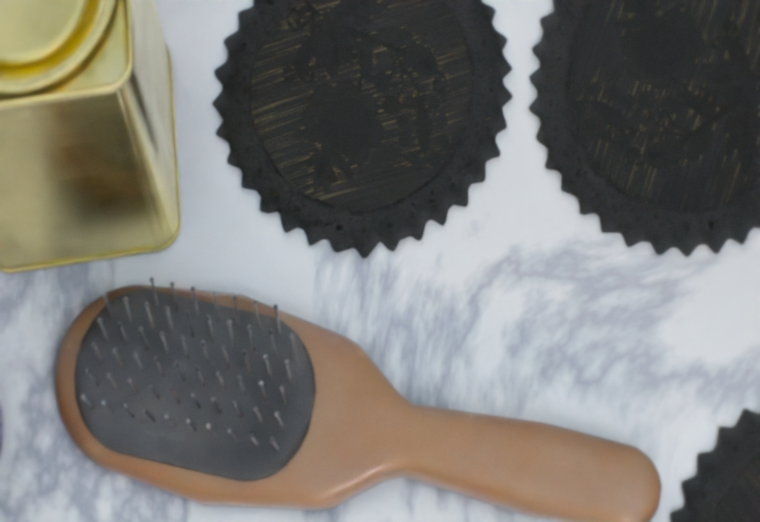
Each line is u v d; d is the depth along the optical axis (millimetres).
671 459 779
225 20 849
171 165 811
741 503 770
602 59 833
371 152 825
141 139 749
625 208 810
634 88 828
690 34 834
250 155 825
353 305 806
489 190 819
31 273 817
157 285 813
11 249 801
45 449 793
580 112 826
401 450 767
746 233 804
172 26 850
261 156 825
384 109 831
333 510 779
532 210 815
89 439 778
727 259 804
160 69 807
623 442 782
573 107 827
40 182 761
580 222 812
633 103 826
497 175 821
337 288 808
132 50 716
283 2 846
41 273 817
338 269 811
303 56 840
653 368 791
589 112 825
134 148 750
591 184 814
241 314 784
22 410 799
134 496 785
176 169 825
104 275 815
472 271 808
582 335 797
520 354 796
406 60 837
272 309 791
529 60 836
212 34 848
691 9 838
